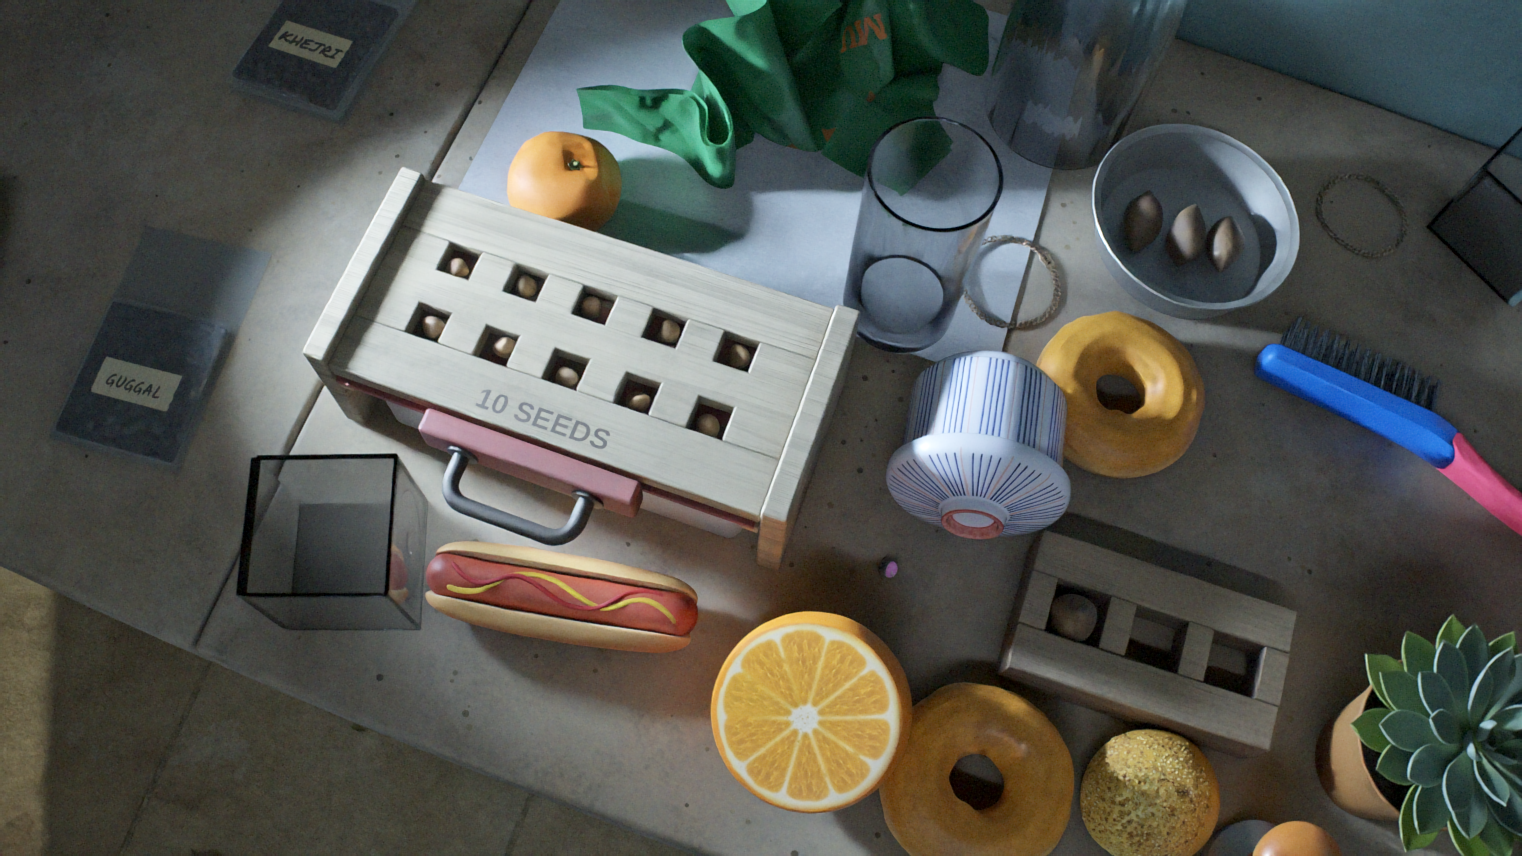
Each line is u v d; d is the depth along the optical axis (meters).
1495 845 0.543
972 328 0.760
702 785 0.651
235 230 0.782
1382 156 0.821
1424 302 0.775
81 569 0.690
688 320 0.665
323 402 0.735
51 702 1.481
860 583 0.697
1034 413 0.646
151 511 0.706
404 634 0.680
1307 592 0.696
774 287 0.769
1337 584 0.698
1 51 0.842
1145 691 0.638
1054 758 0.623
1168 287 0.772
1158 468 0.703
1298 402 0.745
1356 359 0.728
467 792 1.454
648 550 0.702
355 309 0.665
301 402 0.735
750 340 0.664
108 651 1.510
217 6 0.857
